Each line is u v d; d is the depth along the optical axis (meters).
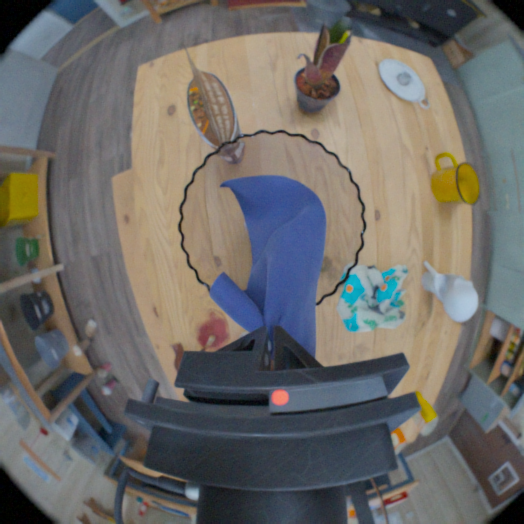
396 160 0.351
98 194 1.052
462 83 0.816
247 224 0.272
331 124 0.339
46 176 0.990
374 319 0.399
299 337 0.145
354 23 0.782
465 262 0.394
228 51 0.299
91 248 1.123
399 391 0.470
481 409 1.005
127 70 0.856
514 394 0.640
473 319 1.259
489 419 0.831
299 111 0.334
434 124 0.327
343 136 0.344
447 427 1.647
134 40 0.775
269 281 0.139
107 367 1.260
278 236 0.179
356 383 0.062
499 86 0.437
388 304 0.362
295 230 0.182
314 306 0.186
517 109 0.395
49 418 0.562
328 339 0.425
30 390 0.519
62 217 1.071
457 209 0.368
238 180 0.234
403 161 0.351
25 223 0.915
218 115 0.216
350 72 0.310
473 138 0.953
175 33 0.801
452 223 0.375
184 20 0.766
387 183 0.361
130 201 0.651
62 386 1.075
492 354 1.260
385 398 0.056
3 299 0.680
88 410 1.328
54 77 0.703
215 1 0.684
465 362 1.363
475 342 1.286
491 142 0.806
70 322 1.136
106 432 1.324
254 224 0.271
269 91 0.325
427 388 0.477
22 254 0.800
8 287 0.568
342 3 0.554
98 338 1.269
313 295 0.181
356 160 0.353
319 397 0.060
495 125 0.689
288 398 0.061
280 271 0.145
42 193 0.907
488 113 0.700
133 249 0.686
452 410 1.544
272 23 0.813
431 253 0.389
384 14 0.650
